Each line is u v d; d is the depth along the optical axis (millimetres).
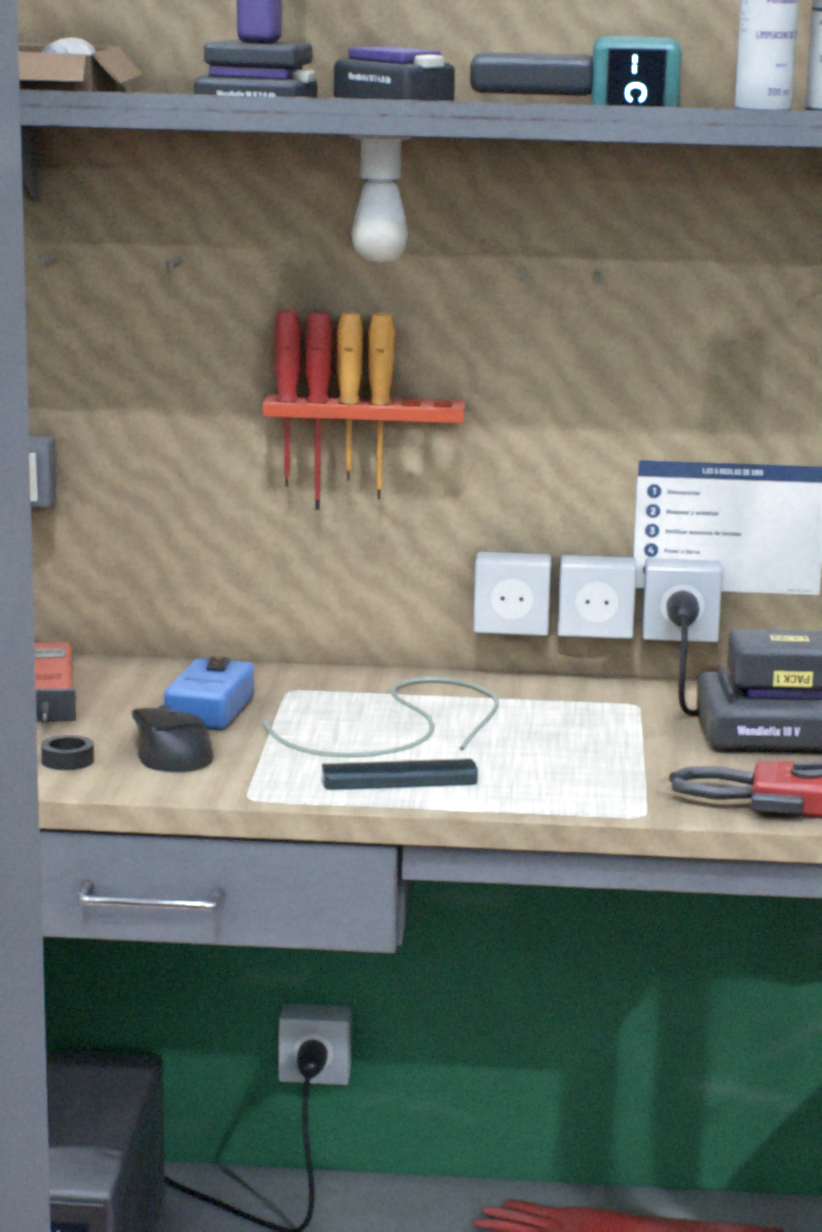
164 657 2754
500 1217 2830
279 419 2665
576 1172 2931
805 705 2481
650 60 2406
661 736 2530
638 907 2824
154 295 2634
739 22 2508
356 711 2583
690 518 2665
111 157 2593
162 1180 2823
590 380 2628
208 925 2348
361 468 2674
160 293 2632
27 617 726
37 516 2716
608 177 2564
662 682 2705
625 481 2659
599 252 2587
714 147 2547
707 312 2598
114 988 2901
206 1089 2932
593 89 2424
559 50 2529
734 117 2359
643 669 2720
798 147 2541
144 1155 2686
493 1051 2891
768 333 2600
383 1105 2922
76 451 2691
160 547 2717
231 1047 2913
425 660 2735
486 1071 2900
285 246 2608
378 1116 2927
